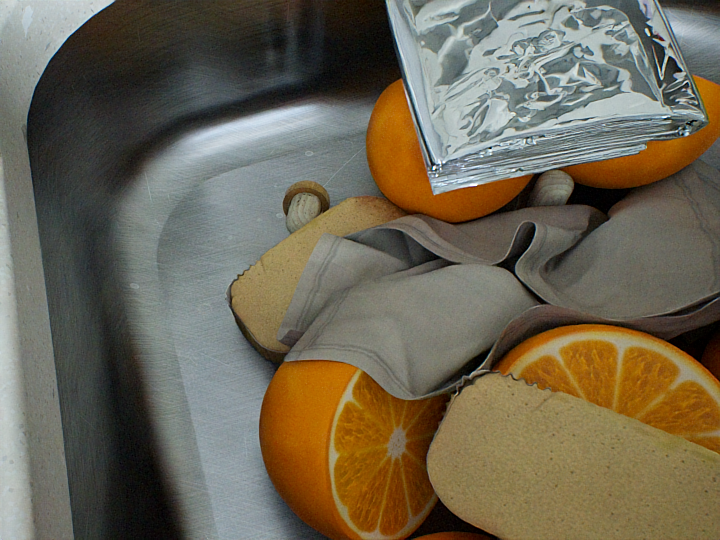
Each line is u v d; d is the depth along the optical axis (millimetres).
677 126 324
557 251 345
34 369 224
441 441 270
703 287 326
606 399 283
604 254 352
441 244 350
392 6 348
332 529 276
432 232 359
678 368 278
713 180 414
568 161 330
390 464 291
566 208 380
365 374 277
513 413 262
